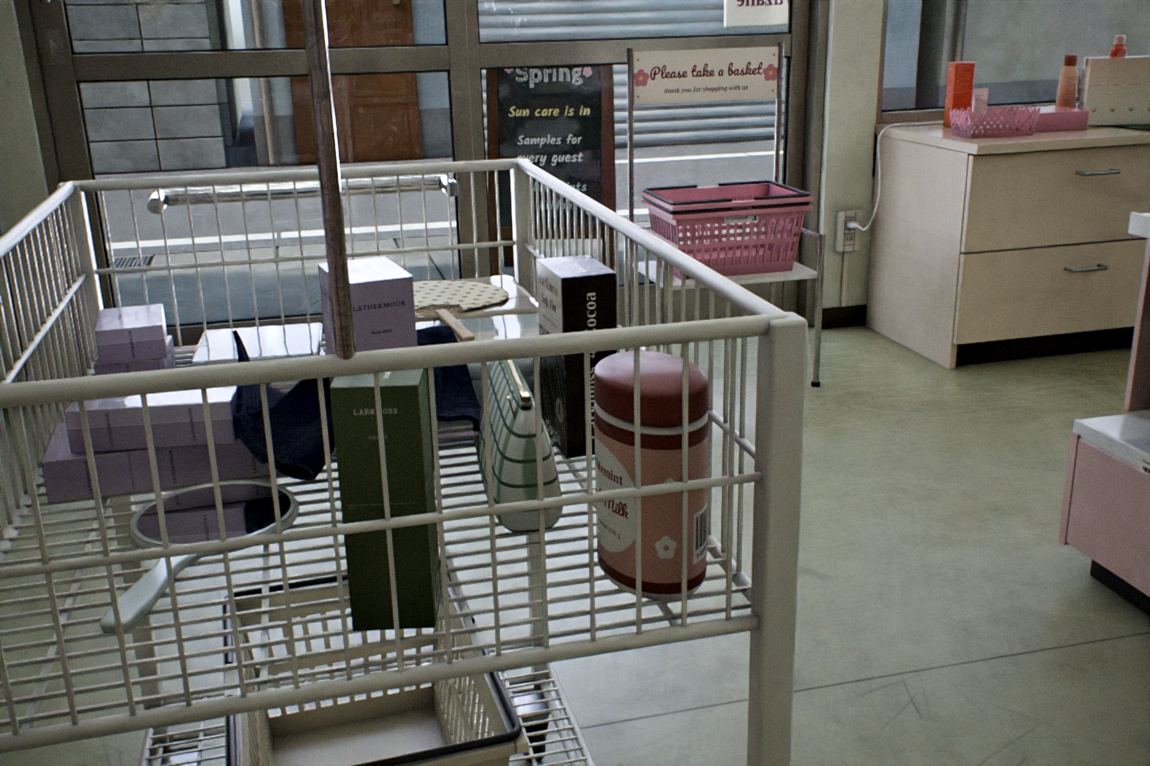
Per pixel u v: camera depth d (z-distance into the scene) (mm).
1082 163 2967
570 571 2030
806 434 2644
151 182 1208
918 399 2857
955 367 3096
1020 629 1815
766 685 693
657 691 1671
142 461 881
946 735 1560
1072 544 1934
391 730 1317
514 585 1985
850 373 3067
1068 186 2977
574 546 2123
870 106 3310
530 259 1310
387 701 1344
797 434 646
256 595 726
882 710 1616
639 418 629
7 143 2781
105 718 604
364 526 606
